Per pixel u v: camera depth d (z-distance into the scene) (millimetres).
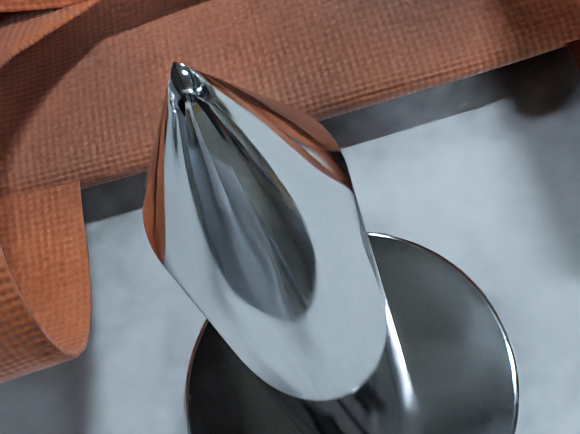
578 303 225
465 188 239
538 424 217
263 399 207
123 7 268
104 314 242
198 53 250
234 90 103
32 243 233
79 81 254
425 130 246
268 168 106
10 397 239
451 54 236
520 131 242
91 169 239
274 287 116
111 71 253
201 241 111
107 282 245
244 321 125
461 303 208
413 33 239
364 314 142
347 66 238
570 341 222
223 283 115
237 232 109
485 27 237
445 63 236
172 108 99
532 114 243
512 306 227
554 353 222
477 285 209
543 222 233
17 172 240
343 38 241
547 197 235
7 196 239
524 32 235
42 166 239
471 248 234
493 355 203
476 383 202
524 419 218
